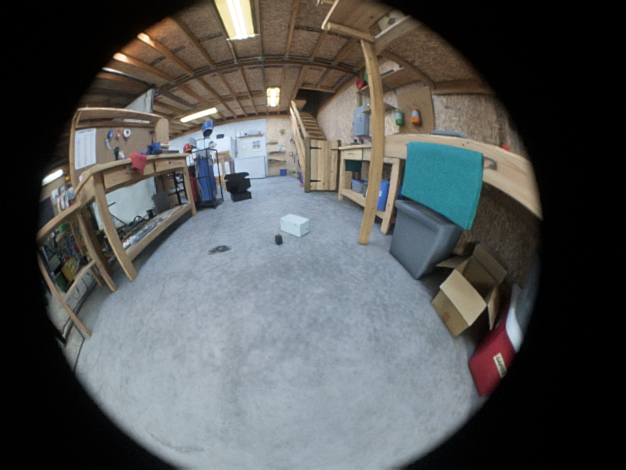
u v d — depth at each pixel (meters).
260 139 4.791
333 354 0.430
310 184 2.599
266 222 1.482
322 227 1.360
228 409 0.227
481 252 0.382
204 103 2.300
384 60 0.630
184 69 0.737
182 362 0.343
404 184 0.554
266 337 0.506
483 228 0.427
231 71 1.361
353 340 0.469
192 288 0.709
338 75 1.616
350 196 1.850
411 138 0.472
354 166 2.033
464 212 0.251
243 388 0.312
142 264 0.847
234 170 4.870
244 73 1.535
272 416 0.227
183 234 1.313
